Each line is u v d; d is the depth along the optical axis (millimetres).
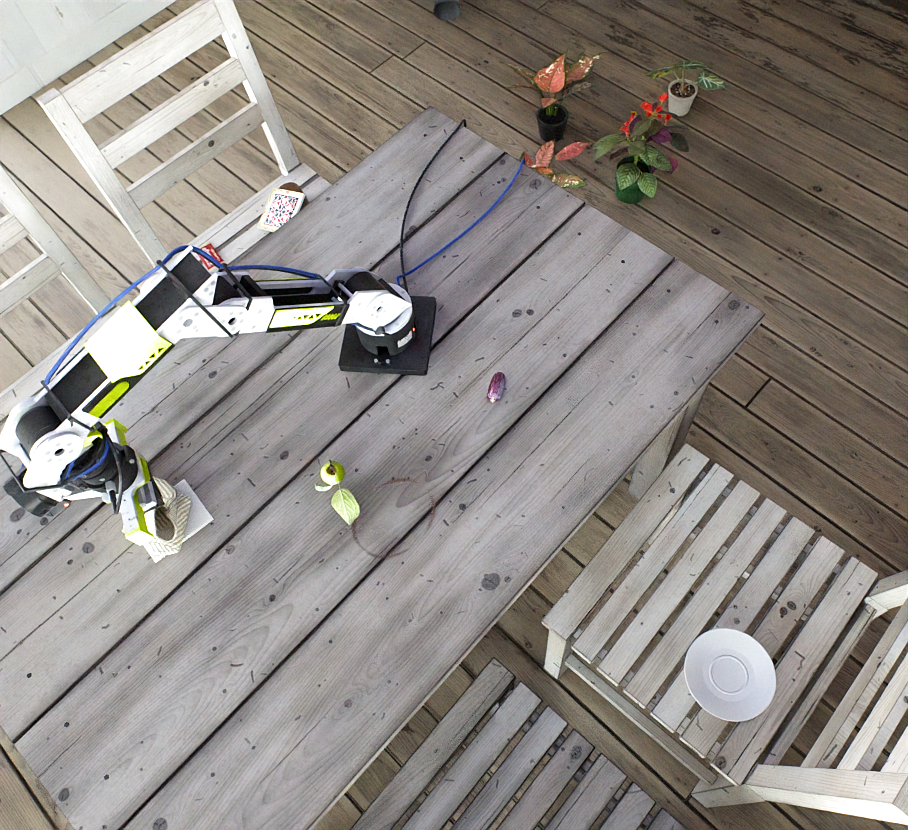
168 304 932
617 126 2530
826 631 1345
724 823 1627
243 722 1064
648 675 1334
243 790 1026
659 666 1339
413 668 1079
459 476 1203
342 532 1176
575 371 1269
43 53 2761
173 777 1040
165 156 2624
